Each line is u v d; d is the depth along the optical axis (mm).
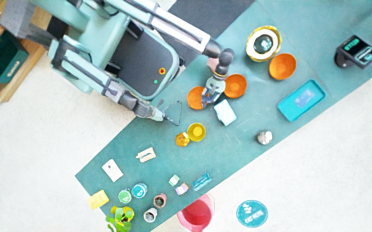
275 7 1168
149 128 1484
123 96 1085
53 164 2842
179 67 2099
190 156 1450
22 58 2467
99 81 1073
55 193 2930
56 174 2862
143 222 1644
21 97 2761
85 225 2908
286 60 1188
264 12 1185
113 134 2535
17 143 2925
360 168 1973
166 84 2061
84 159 2705
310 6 1129
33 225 3151
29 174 2979
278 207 2225
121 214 1505
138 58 2029
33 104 2736
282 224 2248
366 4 1071
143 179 1573
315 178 2084
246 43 1236
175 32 1026
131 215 1528
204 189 1471
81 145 2676
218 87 1122
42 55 2566
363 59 1017
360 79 1136
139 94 2096
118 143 1566
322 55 1157
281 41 1191
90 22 1238
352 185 2016
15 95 2778
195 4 2045
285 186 2167
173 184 1502
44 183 2944
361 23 1090
